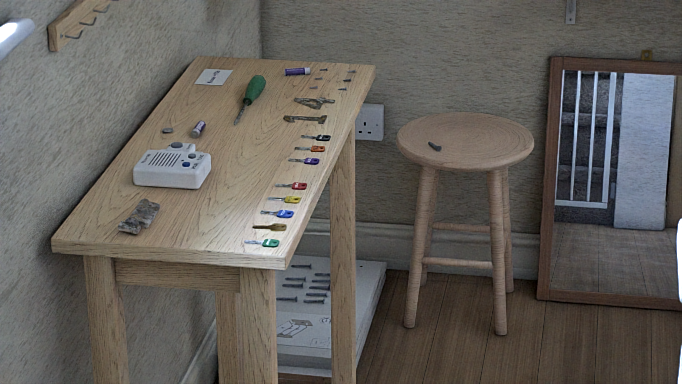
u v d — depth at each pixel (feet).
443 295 12.238
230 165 8.222
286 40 12.056
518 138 11.384
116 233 7.462
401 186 12.402
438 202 12.402
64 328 7.959
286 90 9.272
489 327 11.757
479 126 11.610
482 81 11.903
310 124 8.759
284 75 9.517
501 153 11.123
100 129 8.315
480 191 12.295
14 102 7.068
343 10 11.867
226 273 7.506
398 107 12.120
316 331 11.184
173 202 7.790
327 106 9.020
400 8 11.777
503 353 11.396
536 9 11.586
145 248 7.344
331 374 10.411
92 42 8.089
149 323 9.508
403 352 11.419
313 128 8.703
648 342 11.531
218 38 10.730
